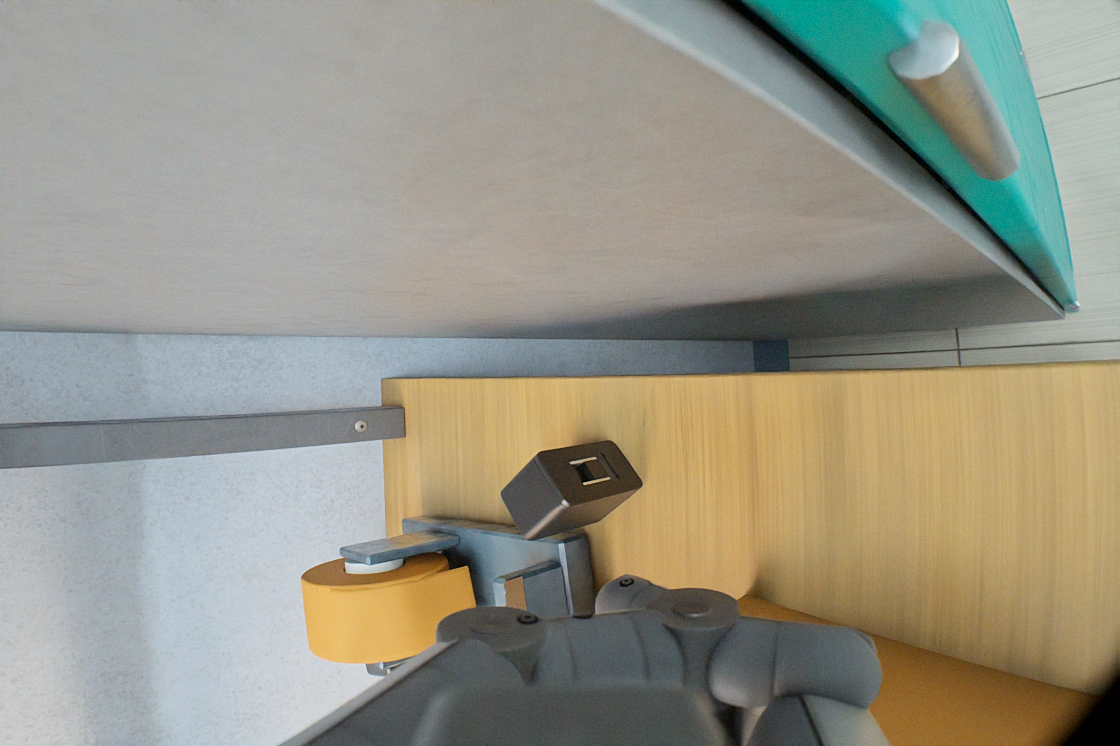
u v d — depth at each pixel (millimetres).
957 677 147
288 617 426
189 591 384
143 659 356
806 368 975
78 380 359
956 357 781
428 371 534
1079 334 651
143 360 387
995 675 145
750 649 77
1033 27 681
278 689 411
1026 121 233
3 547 316
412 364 525
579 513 253
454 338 557
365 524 477
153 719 352
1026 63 495
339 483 468
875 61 64
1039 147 315
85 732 324
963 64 58
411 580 298
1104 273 627
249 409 430
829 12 55
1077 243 654
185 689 370
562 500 238
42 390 344
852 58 64
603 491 252
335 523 461
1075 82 645
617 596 127
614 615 87
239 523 414
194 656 378
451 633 81
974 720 126
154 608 367
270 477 434
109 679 340
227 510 410
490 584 324
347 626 283
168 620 372
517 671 75
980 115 69
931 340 811
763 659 76
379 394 501
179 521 388
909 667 157
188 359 407
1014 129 142
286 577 430
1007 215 139
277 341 450
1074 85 646
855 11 54
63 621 330
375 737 54
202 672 379
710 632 81
